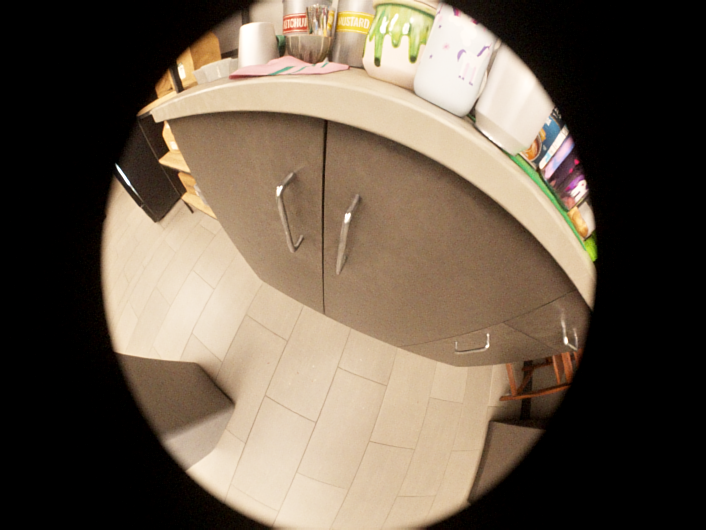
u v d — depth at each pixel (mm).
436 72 81
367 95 82
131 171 502
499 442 446
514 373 810
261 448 499
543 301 151
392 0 56
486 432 602
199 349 654
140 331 543
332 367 770
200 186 304
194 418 300
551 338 197
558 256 83
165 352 566
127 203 964
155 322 617
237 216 345
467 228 148
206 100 103
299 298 728
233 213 341
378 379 768
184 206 1081
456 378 795
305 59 195
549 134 99
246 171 211
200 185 300
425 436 621
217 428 420
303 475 467
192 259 883
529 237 111
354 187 173
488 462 417
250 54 146
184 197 888
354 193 179
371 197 175
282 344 782
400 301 344
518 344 284
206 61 260
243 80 88
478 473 440
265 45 145
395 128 94
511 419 623
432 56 75
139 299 628
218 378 616
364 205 188
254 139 160
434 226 168
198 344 664
